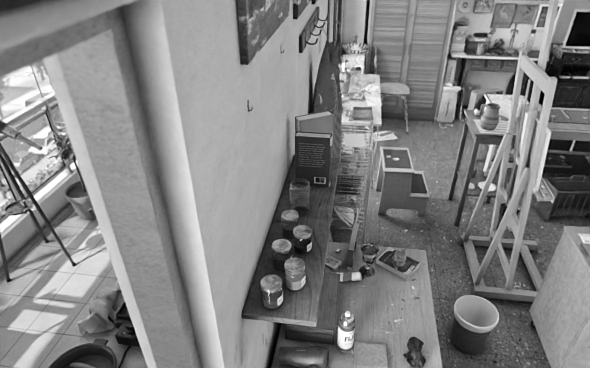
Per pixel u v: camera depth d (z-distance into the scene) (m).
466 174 3.256
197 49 0.692
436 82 4.982
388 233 3.435
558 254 2.337
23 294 2.902
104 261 3.174
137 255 0.769
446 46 4.742
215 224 0.854
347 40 4.949
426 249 3.270
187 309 0.885
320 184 1.623
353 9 4.754
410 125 5.145
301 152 1.559
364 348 1.586
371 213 3.662
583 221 3.550
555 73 5.278
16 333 2.634
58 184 3.703
